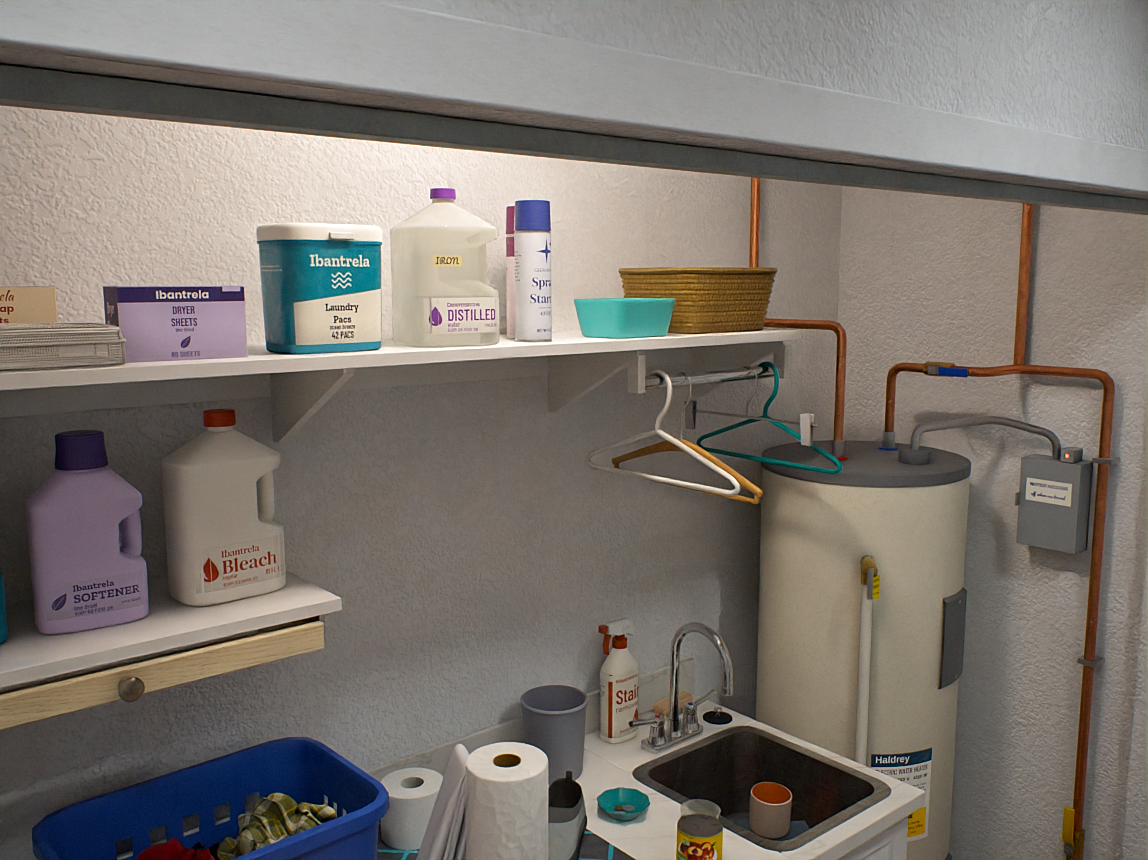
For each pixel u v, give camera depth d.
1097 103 1.492
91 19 0.610
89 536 1.355
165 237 1.570
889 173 1.252
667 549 2.376
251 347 1.620
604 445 2.211
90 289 1.509
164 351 1.347
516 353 1.643
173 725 1.662
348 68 0.719
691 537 2.425
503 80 0.804
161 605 1.476
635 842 1.821
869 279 2.619
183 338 1.360
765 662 2.371
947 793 2.320
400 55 0.744
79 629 1.362
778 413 2.586
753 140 1.002
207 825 1.656
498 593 2.067
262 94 0.744
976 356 2.416
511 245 1.851
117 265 1.530
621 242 2.178
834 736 2.231
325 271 1.465
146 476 1.591
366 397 1.825
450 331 1.603
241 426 1.681
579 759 2.042
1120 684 2.233
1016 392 2.350
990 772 2.490
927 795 2.258
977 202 2.378
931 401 2.517
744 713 2.630
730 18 0.979
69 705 1.264
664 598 2.387
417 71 0.754
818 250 2.619
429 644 1.971
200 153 1.591
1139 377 2.144
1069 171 1.432
